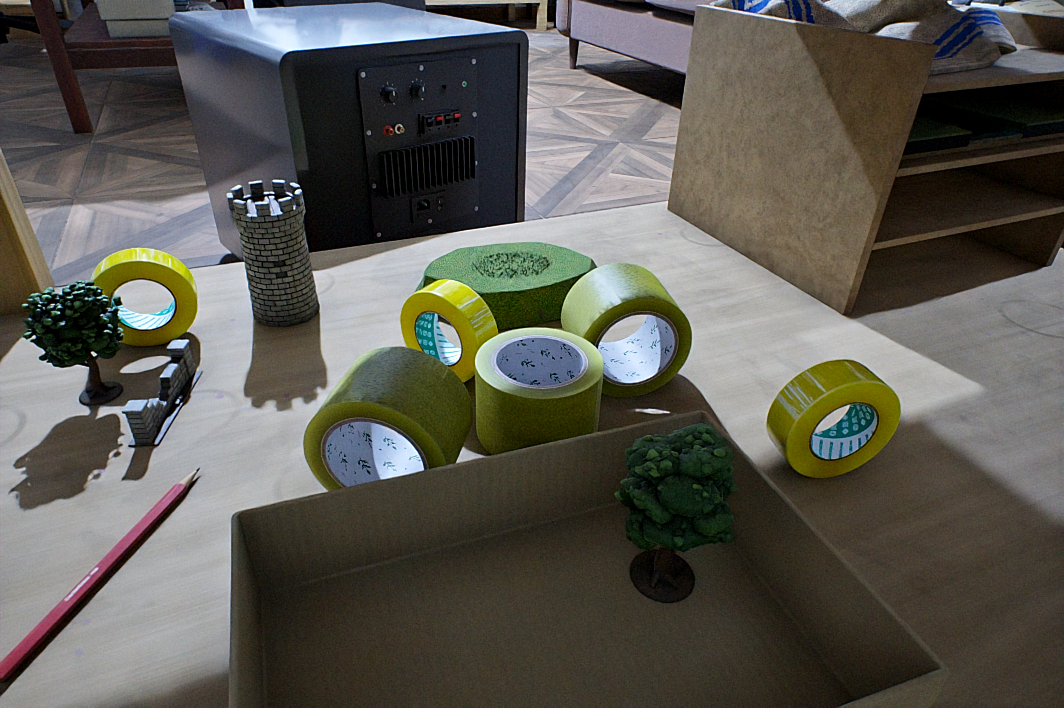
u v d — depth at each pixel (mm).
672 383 608
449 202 1088
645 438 396
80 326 527
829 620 370
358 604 402
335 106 905
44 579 418
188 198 1577
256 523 379
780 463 521
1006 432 559
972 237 906
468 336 557
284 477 496
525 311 684
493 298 674
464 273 708
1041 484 508
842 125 676
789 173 751
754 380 615
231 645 306
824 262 730
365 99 923
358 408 418
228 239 1254
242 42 913
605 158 1919
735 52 791
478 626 391
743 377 618
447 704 352
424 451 426
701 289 765
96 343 536
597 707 353
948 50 708
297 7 1206
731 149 828
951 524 472
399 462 489
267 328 673
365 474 472
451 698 355
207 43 997
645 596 411
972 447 542
